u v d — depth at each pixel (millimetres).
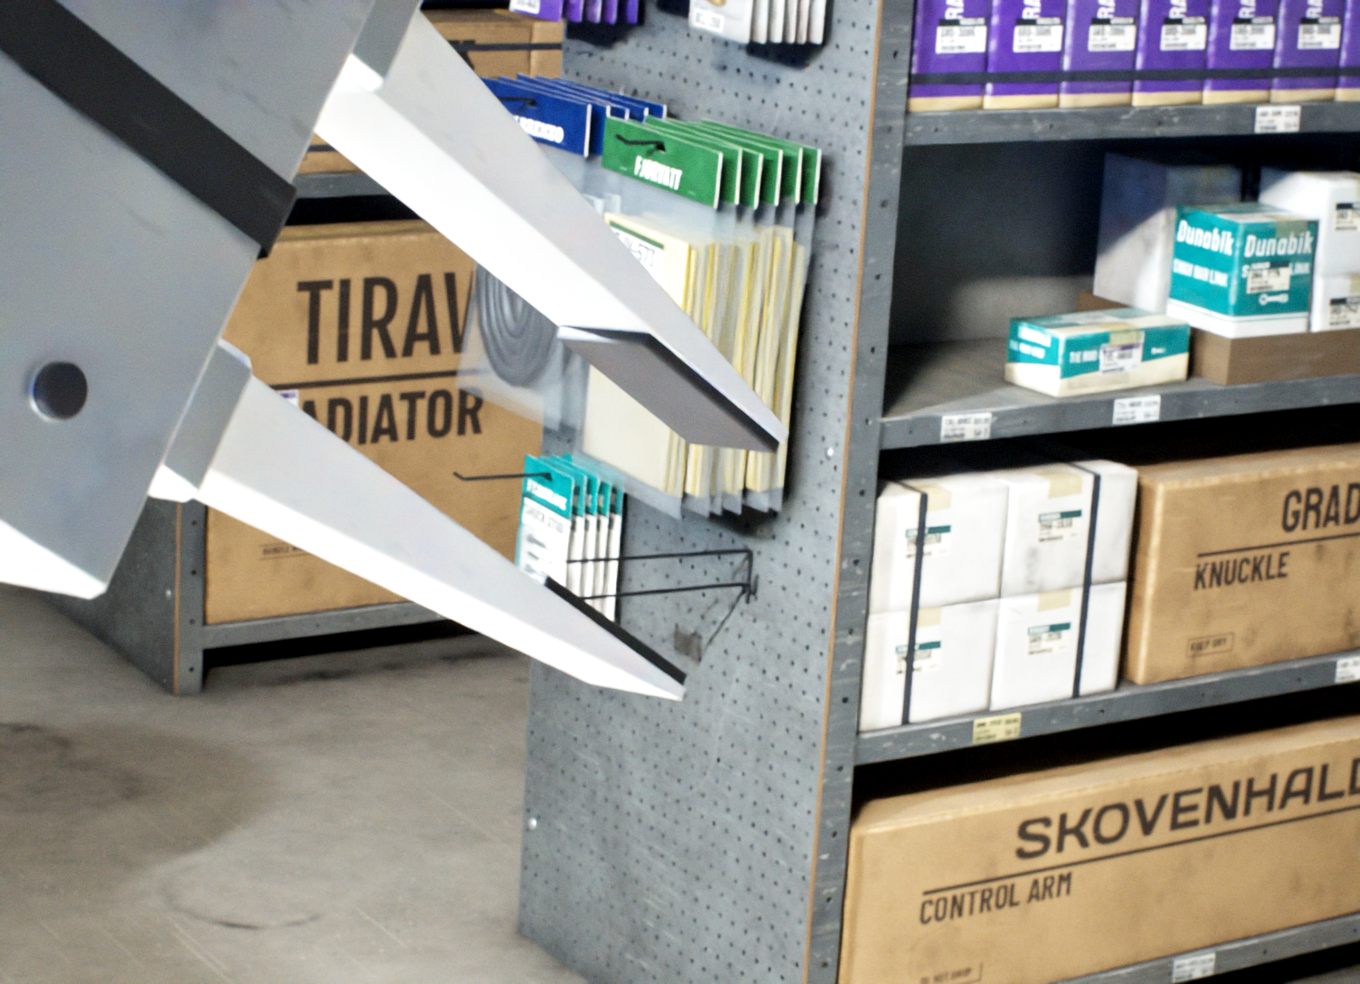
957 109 3268
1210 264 3585
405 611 4946
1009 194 3705
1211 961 3791
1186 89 3428
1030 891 3609
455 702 4813
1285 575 3715
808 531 3353
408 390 4866
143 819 4263
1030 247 3743
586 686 3776
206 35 335
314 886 4075
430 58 382
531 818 3921
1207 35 3427
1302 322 3624
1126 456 3680
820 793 3387
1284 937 3852
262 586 4814
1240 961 3820
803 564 3367
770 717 3448
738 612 3482
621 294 413
